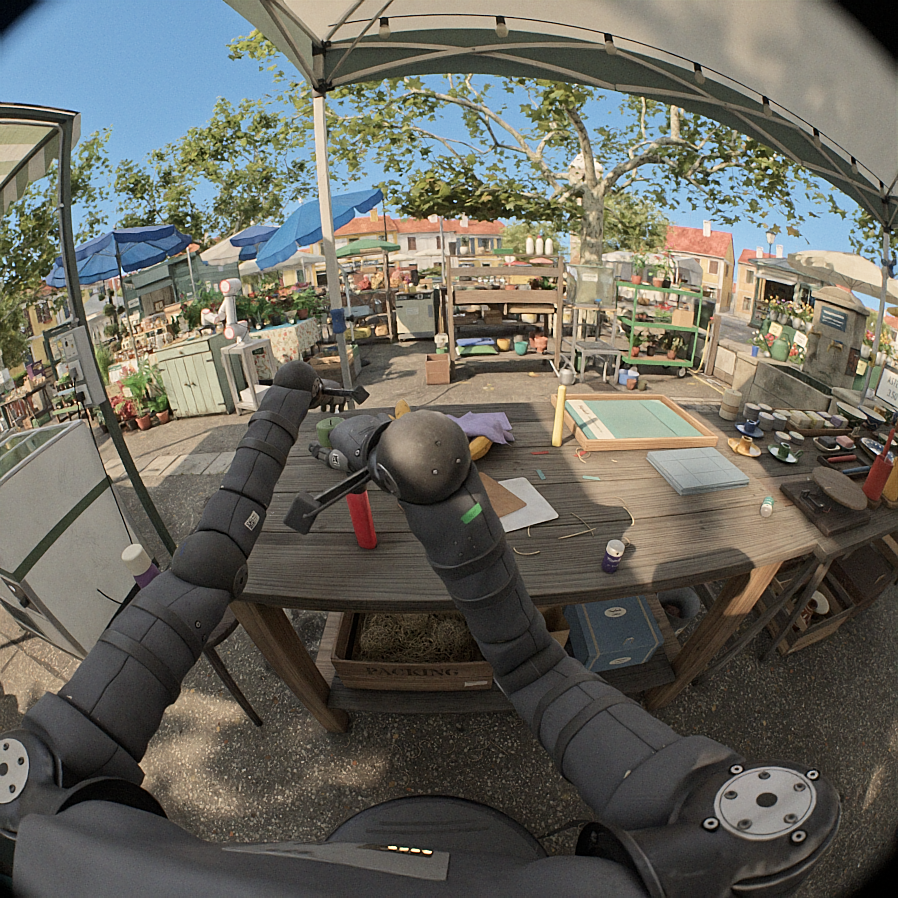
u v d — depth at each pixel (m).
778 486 0.679
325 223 1.001
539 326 6.096
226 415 3.434
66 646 0.850
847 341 1.603
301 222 3.115
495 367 4.208
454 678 0.806
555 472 0.743
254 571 0.532
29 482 0.749
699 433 0.825
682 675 0.755
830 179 0.660
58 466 0.895
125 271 3.571
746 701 0.795
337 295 1.128
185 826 0.540
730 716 0.772
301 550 0.576
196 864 0.056
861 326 1.475
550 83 2.689
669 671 0.799
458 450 0.256
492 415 1.009
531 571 0.514
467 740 0.903
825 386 1.910
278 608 0.652
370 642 0.857
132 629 0.223
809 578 1.056
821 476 0.587
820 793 0.052
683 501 0.619
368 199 3.208
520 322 5.819
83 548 0.987
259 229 4.167
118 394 3.076
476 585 0.295
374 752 0.874
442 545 0.280
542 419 0.974
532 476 0.735
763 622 0.727
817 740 0.524
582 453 0.802
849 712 0.525
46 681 0.808
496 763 0.828
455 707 0.808
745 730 0.705
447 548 0.280
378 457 0.264
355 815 0.542
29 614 0.778
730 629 0.639
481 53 0.680
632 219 7.092
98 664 0.179
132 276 7.686
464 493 0.275
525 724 0.932
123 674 0.187
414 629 0.934
